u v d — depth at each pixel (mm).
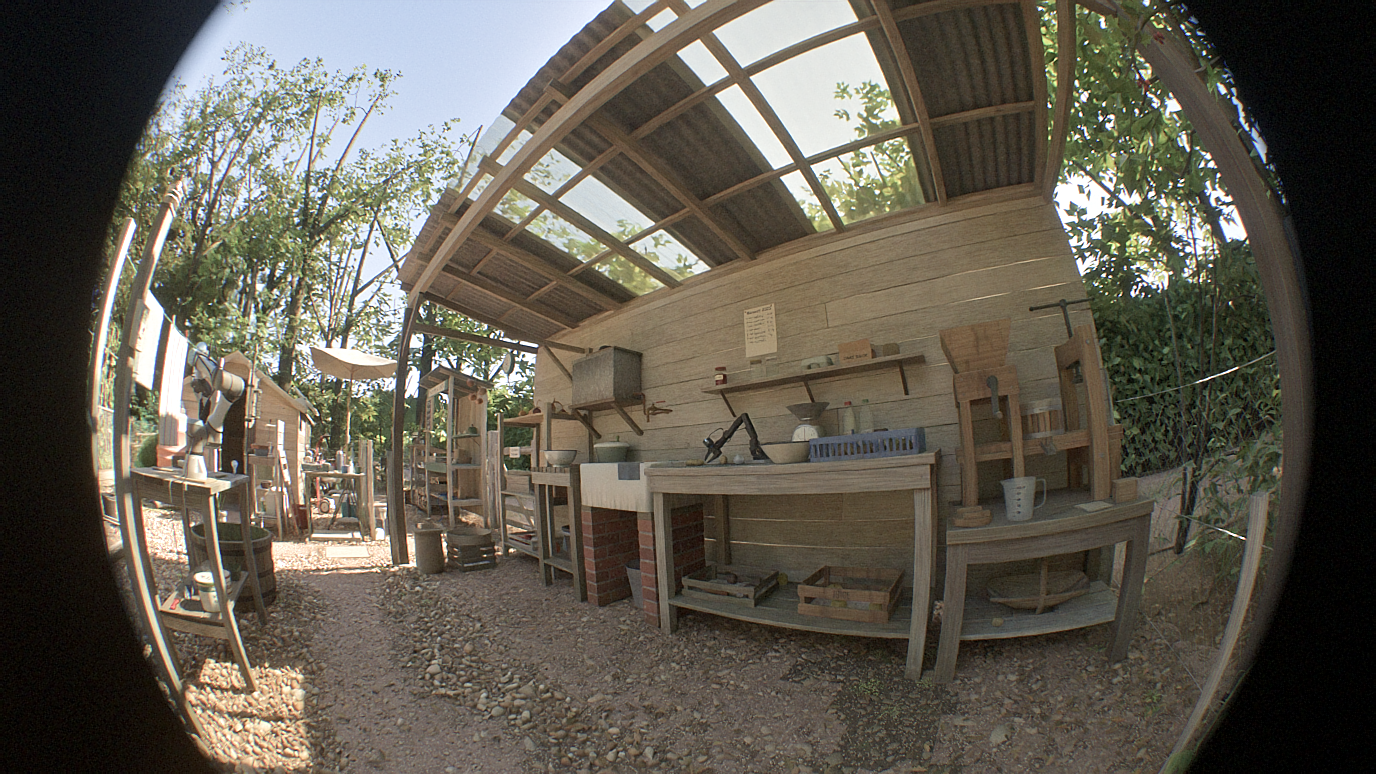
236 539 970
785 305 2205
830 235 2176
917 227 1754
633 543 2395
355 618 1246
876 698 967
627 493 1981
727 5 777
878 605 1274
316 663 724
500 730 808
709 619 1911
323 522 3089
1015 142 1204
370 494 2917
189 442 401
